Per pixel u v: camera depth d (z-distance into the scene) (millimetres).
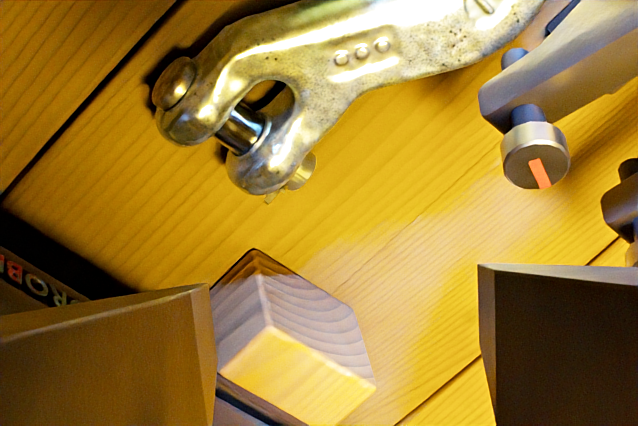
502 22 278
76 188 308
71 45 284
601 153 330
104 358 95
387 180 323
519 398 115
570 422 100
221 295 327
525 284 109
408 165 322
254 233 326
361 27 273
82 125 297
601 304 89
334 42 274
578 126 324
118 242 320
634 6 246
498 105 264
